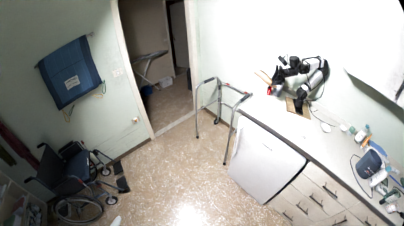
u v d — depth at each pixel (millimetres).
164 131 2018
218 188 1282
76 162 892
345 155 414
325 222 439
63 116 867
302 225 644
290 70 618
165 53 3096
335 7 334
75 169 830
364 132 383
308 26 572
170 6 3163
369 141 338
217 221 1015
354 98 448
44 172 529
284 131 646
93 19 732
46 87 634
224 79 1619
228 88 1631
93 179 1301
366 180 248
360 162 302
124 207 1112
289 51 805
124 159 1626
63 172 780
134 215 1057
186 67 4211
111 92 1196
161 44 2902
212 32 1403
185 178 1404
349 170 342
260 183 918
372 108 324
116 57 1074
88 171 874
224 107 1866
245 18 982
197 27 1525
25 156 505
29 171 592
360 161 304
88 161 970
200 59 1826
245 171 1040
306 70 575
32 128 592
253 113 793
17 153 423
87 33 756
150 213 1091
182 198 1224
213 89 1901
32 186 626
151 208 1134
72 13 560
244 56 1215
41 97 616
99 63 975
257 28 943
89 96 1029
